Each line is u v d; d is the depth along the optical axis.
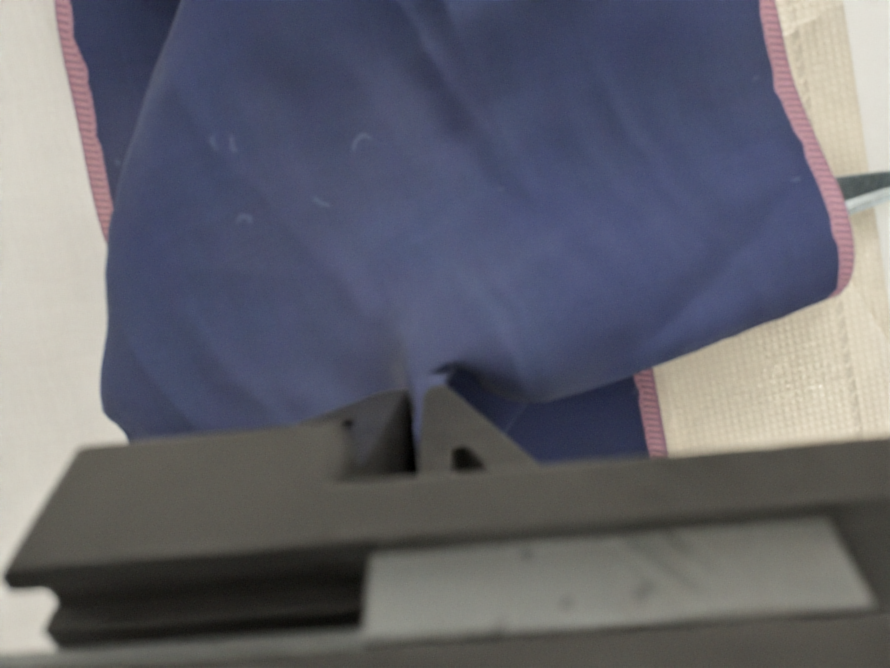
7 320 0.164
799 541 0.058
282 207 0.134
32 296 0.164
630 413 0.168
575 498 0.062
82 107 0.156
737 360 0.167
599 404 0.168
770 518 0.059
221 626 0.070
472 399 0.151
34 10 0.155
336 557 0.063
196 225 0.133
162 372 0.136
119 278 0.138
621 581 0.057
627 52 0.150
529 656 0.051
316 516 0.064
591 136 0.153
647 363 0.140
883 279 0.164
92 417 0.168
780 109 0.154
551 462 0.168
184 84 0.128
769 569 0.056
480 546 0.062
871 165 0.163
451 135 0.149
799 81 0.158
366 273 0.136
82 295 0.164
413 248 0.140
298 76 0.133
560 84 0.151
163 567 0.064
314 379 0.133
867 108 0.162
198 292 0.134
